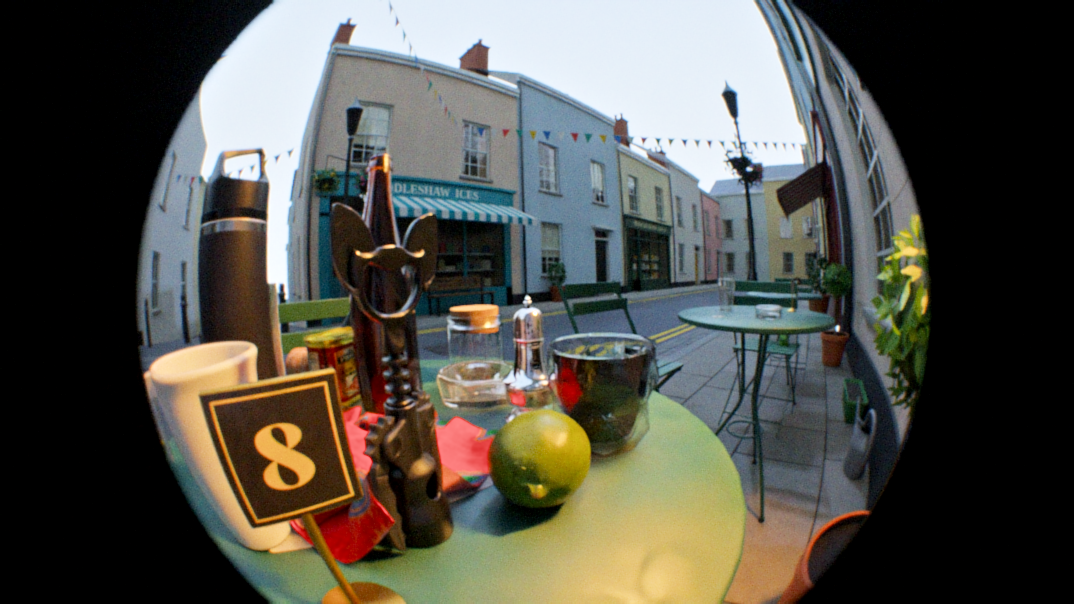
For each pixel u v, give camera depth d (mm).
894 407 637
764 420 1442
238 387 66
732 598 506
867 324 1525
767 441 1341
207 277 162
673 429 281
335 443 90
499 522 172
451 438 265
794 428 1388
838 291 2127
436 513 149
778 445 1273
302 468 80
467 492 202
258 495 65
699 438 256
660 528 154
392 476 143
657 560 129
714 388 2223
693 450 238
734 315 995
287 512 72
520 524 170
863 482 671
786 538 658
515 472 167
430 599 106
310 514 78
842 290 2120
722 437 1491
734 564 109
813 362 2433
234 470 60
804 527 662
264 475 69
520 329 307
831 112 1791
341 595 89
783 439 1314
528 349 307
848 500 640
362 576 112
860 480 701
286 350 732
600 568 130
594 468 231
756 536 736
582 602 107
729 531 136
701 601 91
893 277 268
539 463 167
